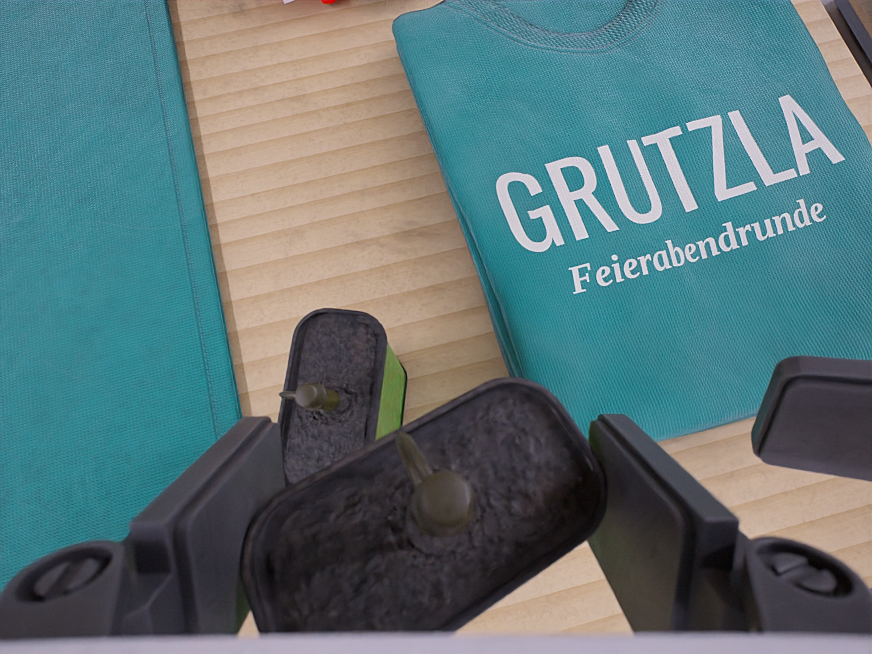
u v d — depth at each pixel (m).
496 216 0.268
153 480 0.267
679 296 0.265
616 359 0.253
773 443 0.098
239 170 0.319
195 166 0.317
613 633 0.252
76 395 0.278
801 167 0.280
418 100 0.289
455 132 0.283
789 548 0.059
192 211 0.306
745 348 0.262
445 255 0.304
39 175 0.313
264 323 0.293
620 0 0.320
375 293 0.298
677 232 0.277
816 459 0.097
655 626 0.069
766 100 0.291
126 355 0.284
